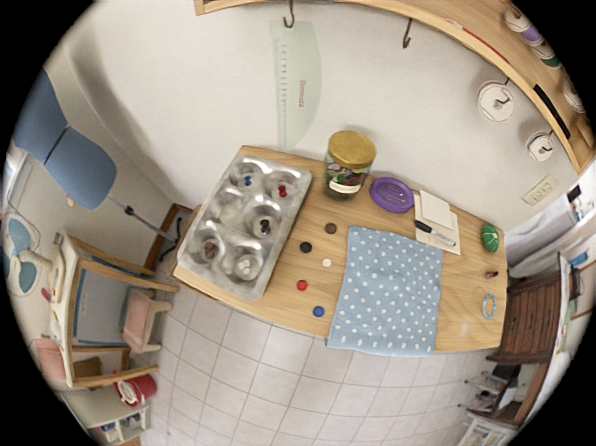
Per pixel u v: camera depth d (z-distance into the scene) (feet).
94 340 1.457
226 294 0.968
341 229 1.139
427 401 2.201
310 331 0.896
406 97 0.715
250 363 2.811
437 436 1.478
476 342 0.767
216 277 0.919
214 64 0.785
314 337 3.072
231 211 1.180
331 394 2.546
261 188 1.147
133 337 2.055
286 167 1.216
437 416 1.891
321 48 0.626
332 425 2.182
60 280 0.728
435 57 0.455
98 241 1.946
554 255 1.491
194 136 1.487
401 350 0.793
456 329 0.839
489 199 0.986
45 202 0.706
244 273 1.019
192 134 1.464
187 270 1.014
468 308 0.890
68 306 0.759
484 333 0.784
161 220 3.633
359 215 1.179
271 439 1.973
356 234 1.093
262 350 2.939
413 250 1.064
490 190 0.916
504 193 0.850
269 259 0.967
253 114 1.130
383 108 0.829
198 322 3.087
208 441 1.707
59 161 0.562
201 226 1.038
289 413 2.341
